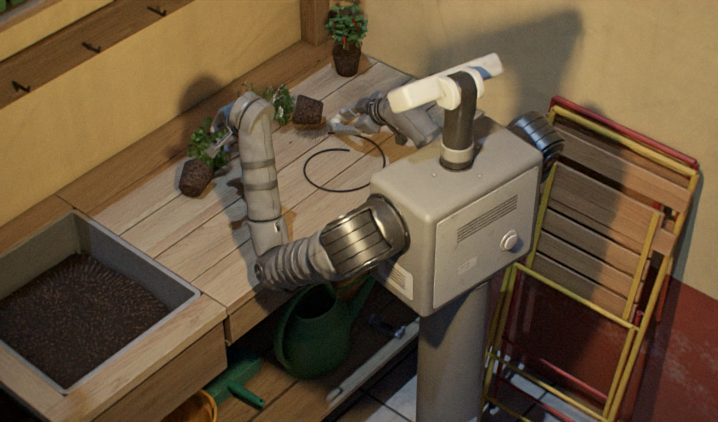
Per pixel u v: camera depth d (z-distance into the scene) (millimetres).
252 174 2680
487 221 2482
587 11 2961
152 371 2648
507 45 3188
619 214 3095
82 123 3029
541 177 2700
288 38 3523
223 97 3350
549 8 3034
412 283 2488
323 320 3392
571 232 3207
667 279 3236
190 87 3286
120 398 2634
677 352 3350
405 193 2400
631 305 3160
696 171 2955
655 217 3023
